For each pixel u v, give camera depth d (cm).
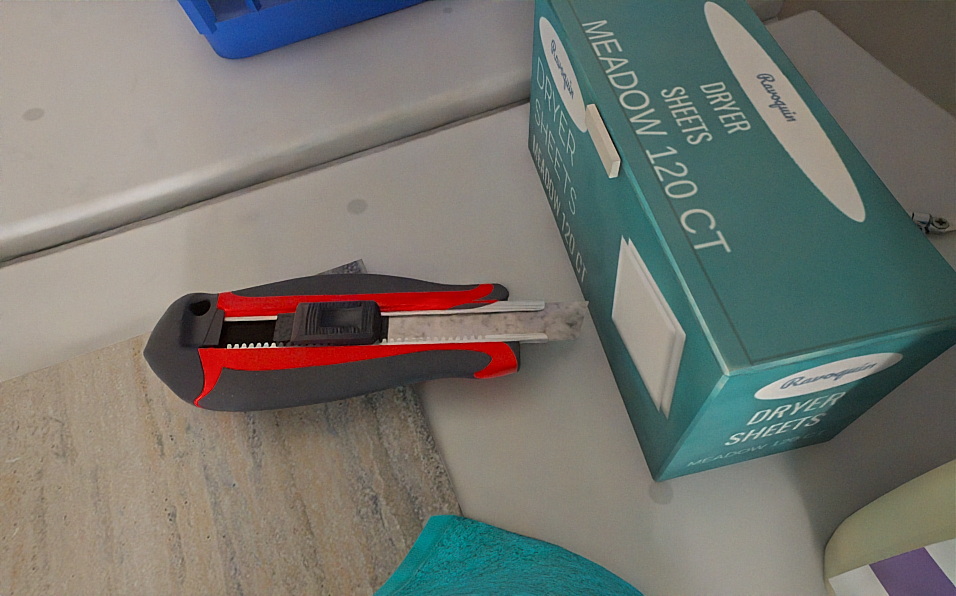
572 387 27.0
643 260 20.9
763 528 23.8
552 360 27.7
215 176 34.9
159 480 25.3
